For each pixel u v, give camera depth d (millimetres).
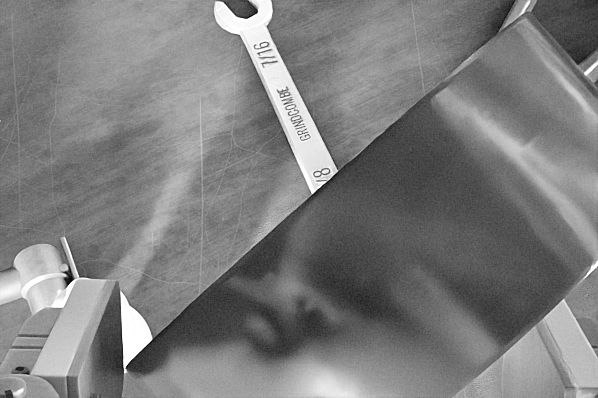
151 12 464
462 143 151
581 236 152
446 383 149
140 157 427
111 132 433
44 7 466
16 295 386
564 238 151
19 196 418
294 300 152
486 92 155
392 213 149
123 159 427
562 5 465
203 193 418
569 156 156
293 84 440
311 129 428
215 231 410
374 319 150
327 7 465
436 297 148
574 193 154
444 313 148
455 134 151
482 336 148
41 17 463
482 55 157
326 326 151
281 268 151
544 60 165
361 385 152
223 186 420
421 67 448
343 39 456
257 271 152
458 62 450
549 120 158
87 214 414
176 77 447
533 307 149
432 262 148
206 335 160
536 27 172
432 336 149
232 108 439
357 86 444
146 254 405
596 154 159
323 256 150
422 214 149
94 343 156
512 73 158
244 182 421
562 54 173
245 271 153
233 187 420
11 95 443
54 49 455
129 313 308
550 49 169
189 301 395
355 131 432
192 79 446
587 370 146
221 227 411
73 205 416
